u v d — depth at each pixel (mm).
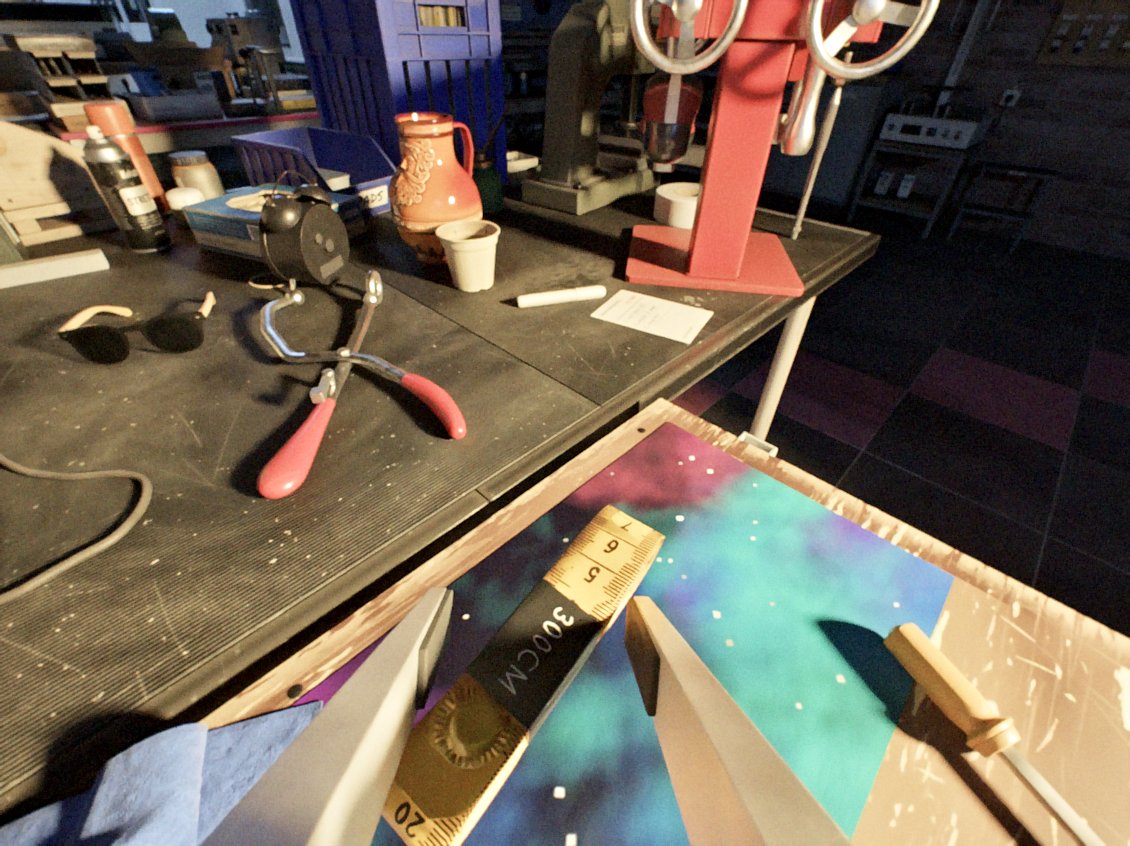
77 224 929
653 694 112
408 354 612
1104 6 2767
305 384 557
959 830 245
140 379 560
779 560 368
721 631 324
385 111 1043
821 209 3810
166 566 368
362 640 316
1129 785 261
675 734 97
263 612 341
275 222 649
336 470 451
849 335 2290
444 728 109
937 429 1752
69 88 1908
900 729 281
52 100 1776
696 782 84
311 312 697
